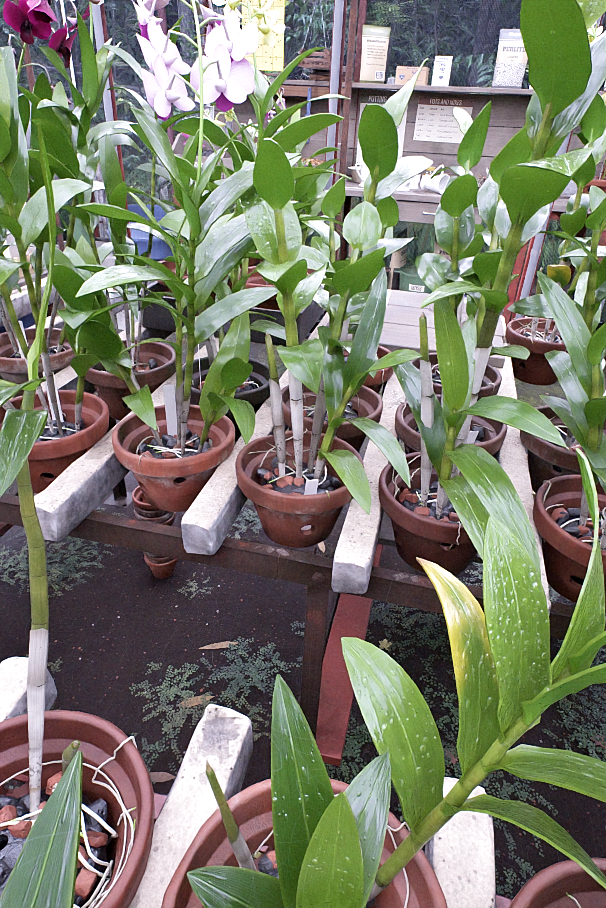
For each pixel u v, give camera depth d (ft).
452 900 1.285
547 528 2.318
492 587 0.975
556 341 4.383
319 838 0.742
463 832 1.403
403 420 3.039
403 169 2.579
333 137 4.682
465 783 1.004
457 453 2.042
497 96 10.396
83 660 4.882
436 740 1.130
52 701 1.823
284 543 2.657
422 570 2.550
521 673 0.958
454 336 1.840
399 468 1.929
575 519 2.441
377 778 0.994
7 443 1.164
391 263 11.333
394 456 1.961
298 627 5.262
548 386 10.156
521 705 0.963
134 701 4.577
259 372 3.582
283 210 1.992
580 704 4.736
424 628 5.304
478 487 1.852
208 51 2.026
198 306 2.204
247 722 1.622
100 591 5.553
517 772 0.910
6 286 2.544
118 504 6.720
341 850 0.735
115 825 1.456
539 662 0.976
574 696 4.798
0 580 5.627
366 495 2.128
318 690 2.882
